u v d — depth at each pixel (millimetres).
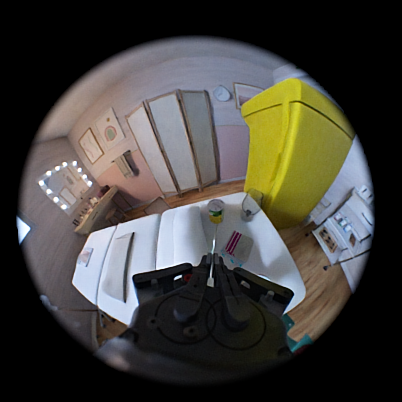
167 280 56
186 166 1217
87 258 366
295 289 123
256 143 505
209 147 1116
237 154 1286
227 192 1497
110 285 227
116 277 267
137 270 311
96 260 362
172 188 1515
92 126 410
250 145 605
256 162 606
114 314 141
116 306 173
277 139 273
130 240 423
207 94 536
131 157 1047
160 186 1531
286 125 165
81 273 272
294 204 462
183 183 1436
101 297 187
